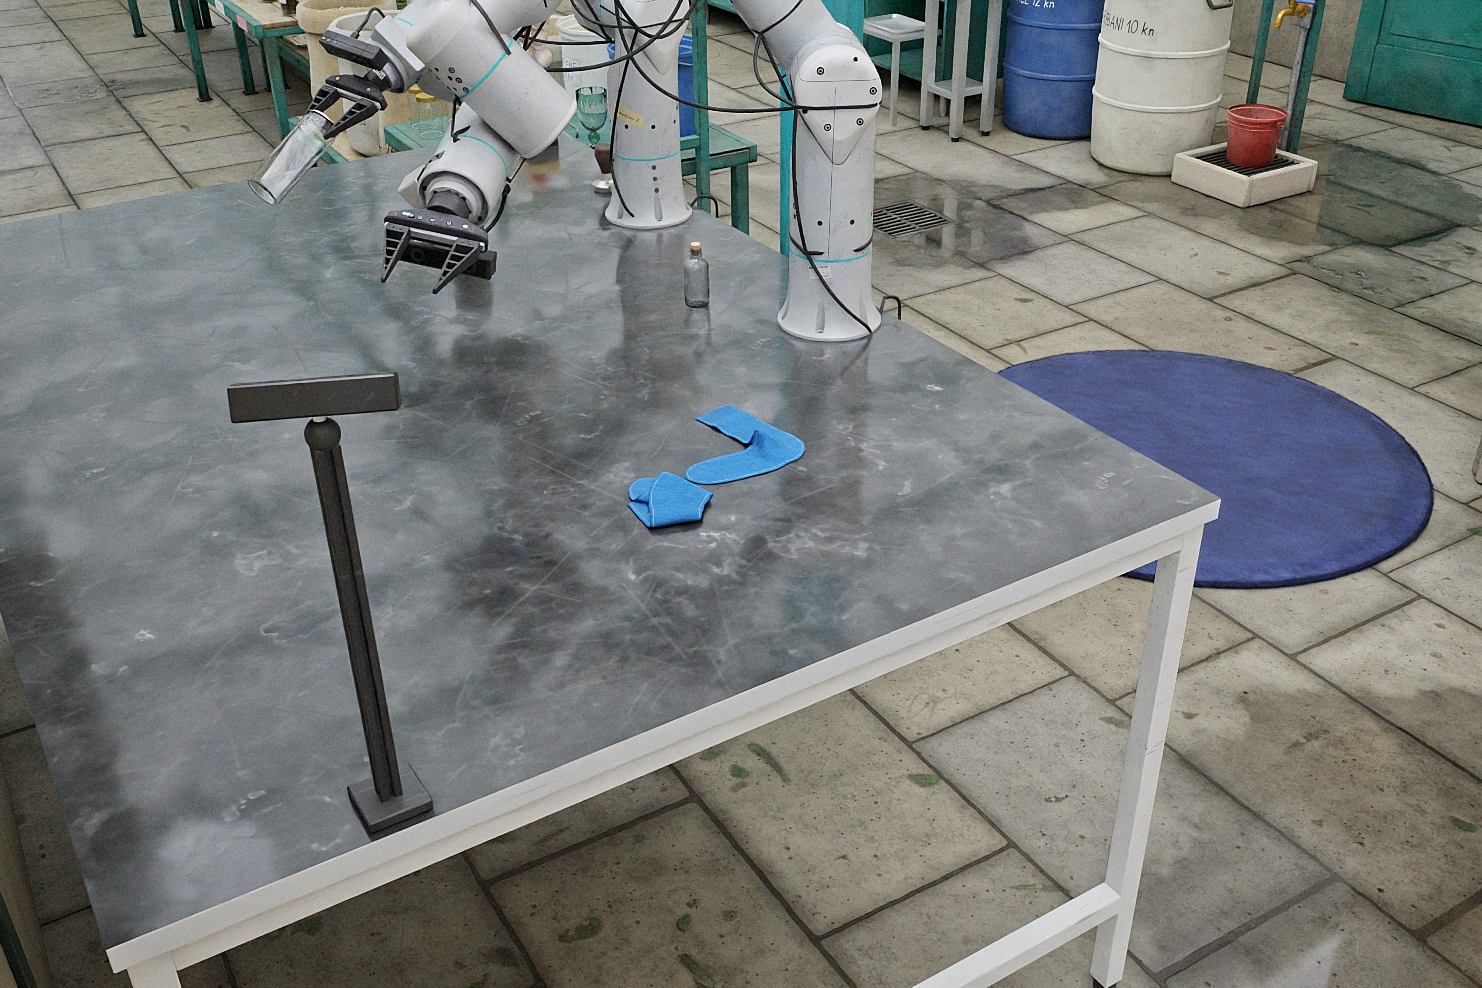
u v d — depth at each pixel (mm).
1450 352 4123
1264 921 2313
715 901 2364
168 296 2331
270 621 1551
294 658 1494
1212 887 2377
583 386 2031
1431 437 3691
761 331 2185
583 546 1672
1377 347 4158
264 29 5163
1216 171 5225
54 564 1653
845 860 2440
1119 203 5236
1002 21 6113
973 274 4671
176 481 1814
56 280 2396
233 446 1891
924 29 5845
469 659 1489
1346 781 2592
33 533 1712
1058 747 2681
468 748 1369
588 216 2631
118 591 1604
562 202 2699
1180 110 5335
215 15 8087
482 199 1812
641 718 1404
